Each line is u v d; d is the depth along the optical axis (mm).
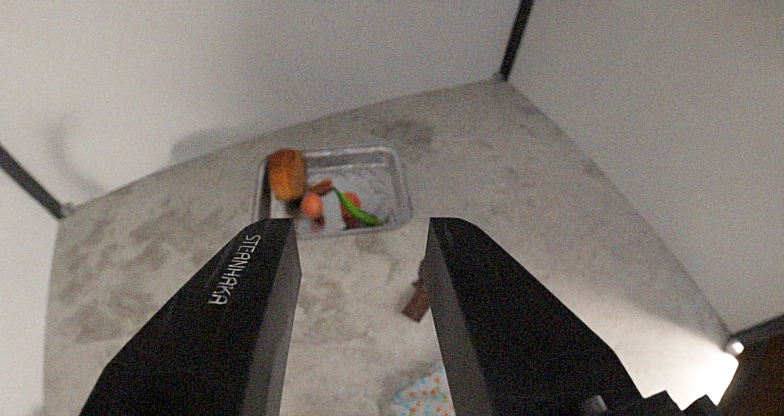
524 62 938
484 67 978
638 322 555
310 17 607
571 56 771
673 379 479
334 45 690
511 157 807
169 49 500
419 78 896
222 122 694
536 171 786
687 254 627
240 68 617
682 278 623
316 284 567
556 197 739
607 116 740
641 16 546
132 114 546
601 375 54
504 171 774
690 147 555
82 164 544
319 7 599
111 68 454
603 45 668
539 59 878
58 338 417
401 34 749
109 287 501
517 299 73
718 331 538
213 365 51
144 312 487
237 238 86
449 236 95
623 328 547
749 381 1041
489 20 829
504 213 697
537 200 728
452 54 876
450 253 88
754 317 475
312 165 715
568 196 745
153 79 523
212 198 656
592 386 52
